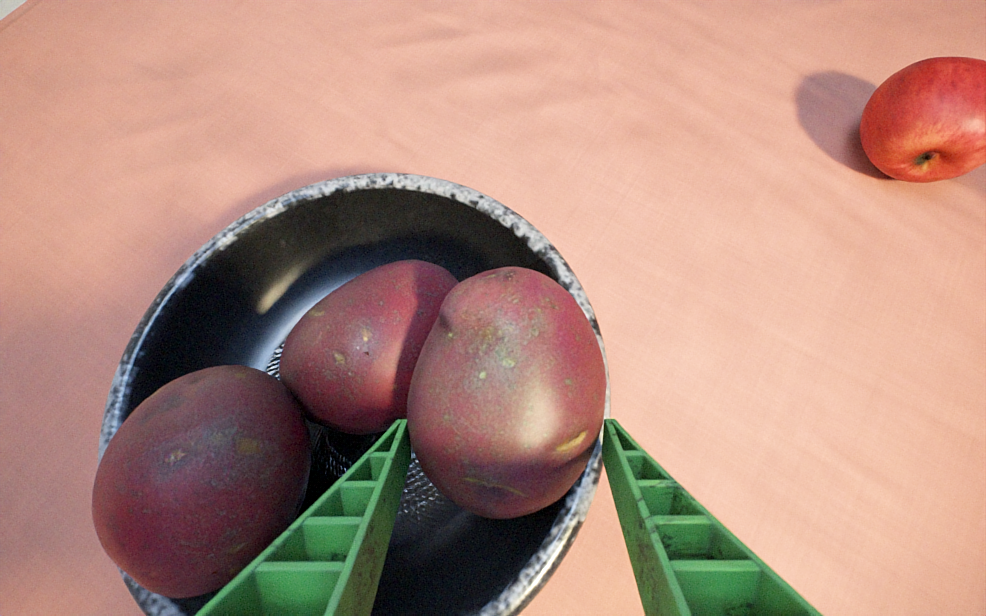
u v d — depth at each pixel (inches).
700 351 10.44
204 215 12.33
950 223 11.29
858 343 10.35
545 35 14.12
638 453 6.15
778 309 10.71
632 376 10.31
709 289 10.96
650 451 9.73
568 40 14.01
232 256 9.36
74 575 9.37
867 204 11.58
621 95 13.16
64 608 9.17
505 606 6.68
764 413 9.90
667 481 5.60
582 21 14.27
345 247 10.36
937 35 13.44
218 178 12.75
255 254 9.64
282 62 14.21
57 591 9.28
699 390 10.13
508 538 7.96
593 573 8.98
